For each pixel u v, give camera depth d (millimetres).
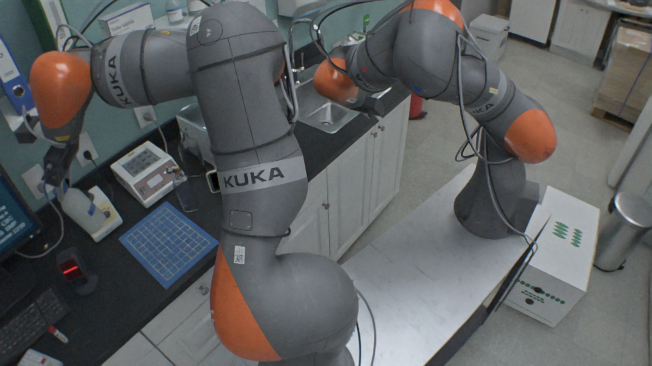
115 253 1079
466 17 4002
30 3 741
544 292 1597
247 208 507
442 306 950
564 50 4240
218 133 494
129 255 1074
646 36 2836
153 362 1053
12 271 996
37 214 1101
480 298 958
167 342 1078
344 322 545
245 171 502
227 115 475
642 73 2638
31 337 825
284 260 565
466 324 1622
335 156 1420
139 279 1008
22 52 872
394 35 772
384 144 1838
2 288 944
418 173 2637
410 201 2437
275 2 1668
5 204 864
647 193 1796
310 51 2017
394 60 714
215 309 526
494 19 3935
